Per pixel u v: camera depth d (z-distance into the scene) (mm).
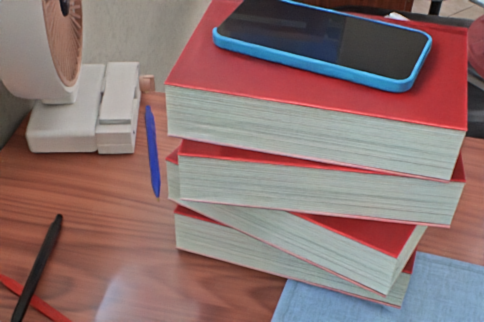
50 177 649
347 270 494
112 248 586
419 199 462
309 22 484
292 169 459
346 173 455
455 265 571
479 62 721
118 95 679
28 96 605
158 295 551
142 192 635
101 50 927
